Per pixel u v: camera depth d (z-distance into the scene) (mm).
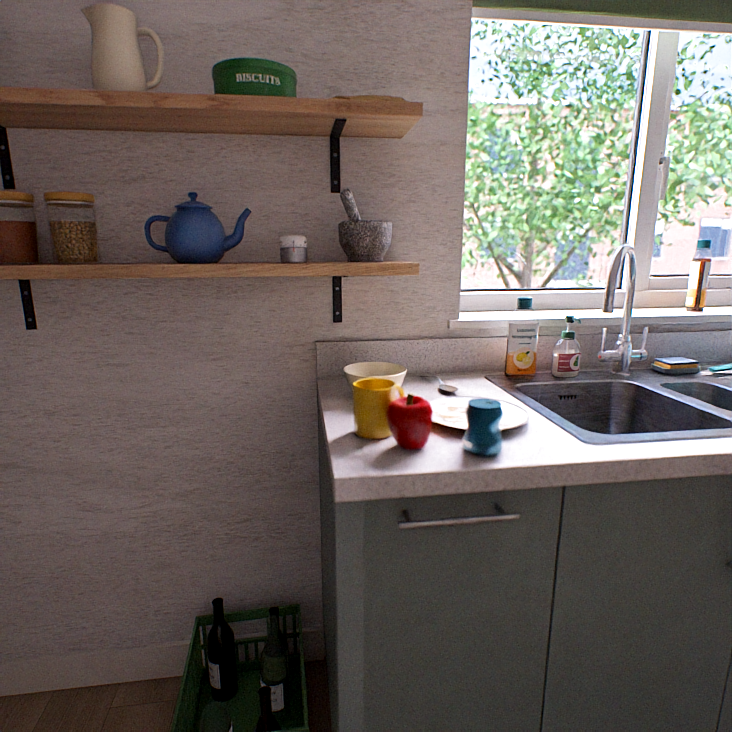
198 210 1070
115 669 1436
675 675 978
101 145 1143
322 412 1062
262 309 1277
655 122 1479
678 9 1325
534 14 1273
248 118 1039
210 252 1080
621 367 1328
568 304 1572
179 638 1459
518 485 785
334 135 1176
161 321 1250
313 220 1245
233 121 1062
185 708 1204
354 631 852
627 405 1281
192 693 1279
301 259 1103
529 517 849
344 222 1121
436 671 895
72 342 1232
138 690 1423
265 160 1199
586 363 1417
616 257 1143
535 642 911
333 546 832
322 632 1504
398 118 1043
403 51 1186
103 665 1428
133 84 999
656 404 1188
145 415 1297
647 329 1327
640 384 1247
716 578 937
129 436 1304
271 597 1470
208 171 1187
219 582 1436
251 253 1243
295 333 1303
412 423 812
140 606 1418
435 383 1268
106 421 1287
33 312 1199
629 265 1262
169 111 985
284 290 1274
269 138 1189
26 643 1396
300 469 1391
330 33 1156
